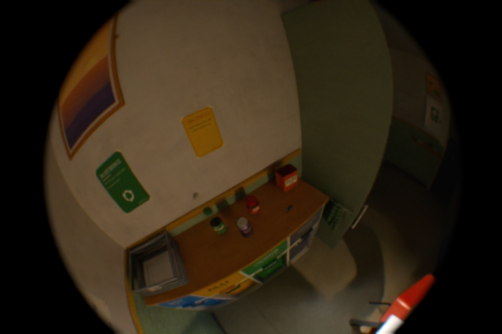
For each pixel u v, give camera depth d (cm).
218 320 74.8
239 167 76.3
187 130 51.8
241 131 67.1
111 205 39.4
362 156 56.9
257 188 90.9
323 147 80.5
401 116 118.0
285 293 95.5
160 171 52.0
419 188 108.7
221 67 46.3
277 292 98.3
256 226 67.6
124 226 47.0
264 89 62.6
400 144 143.7
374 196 151.3
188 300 47.8
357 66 33.3
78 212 19.7
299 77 65.6
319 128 75.7
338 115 59.1
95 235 27.8
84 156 22.8
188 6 18.1
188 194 65.2
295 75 67.0
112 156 34.4
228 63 46.7
